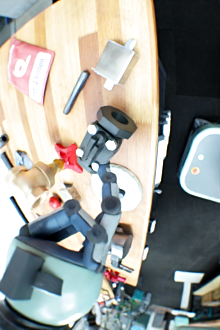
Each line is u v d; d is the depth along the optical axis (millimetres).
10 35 1154
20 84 259
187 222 1275
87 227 97
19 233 92
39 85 252
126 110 215
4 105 367
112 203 123
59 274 67
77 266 74
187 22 586
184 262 1618
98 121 179
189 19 570
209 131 642
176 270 1807
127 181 264
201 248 1355
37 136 346
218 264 1358
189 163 767
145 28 145
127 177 260
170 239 1499
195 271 1630
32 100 297
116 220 115
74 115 262
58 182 395
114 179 147
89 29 173
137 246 377
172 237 1469
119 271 563
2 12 800
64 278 66
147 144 225
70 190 352
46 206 532
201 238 1287
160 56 777
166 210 1324
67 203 115
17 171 204
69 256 80
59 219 104
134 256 418
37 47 217
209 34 565
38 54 215
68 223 108
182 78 782
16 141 417
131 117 217
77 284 65
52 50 216
